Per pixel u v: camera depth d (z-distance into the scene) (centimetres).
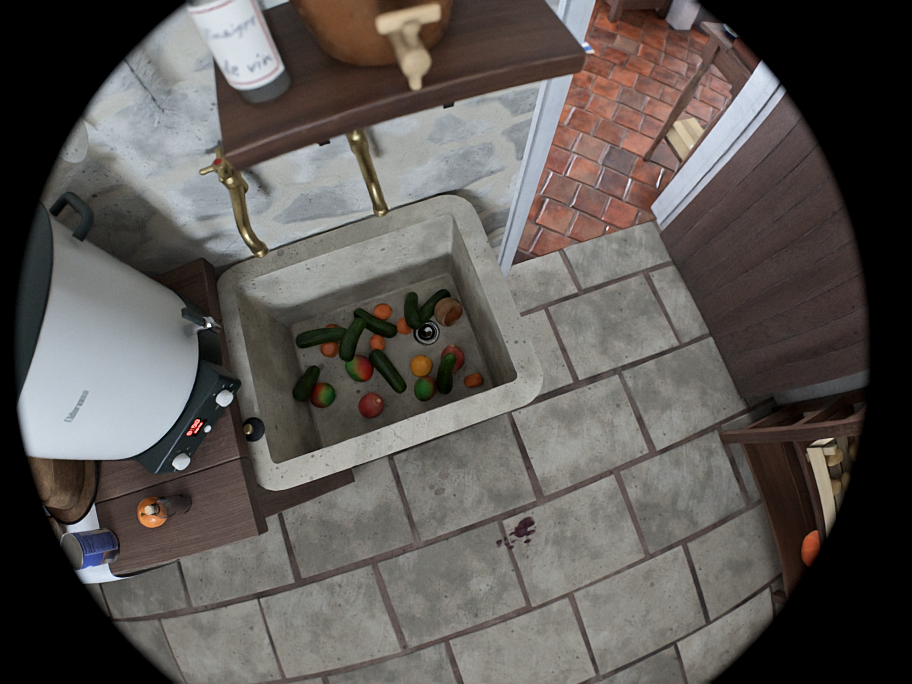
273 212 76.9
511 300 82.6
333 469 74.9
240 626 136.7
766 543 138.0
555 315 165.3
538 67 36.7
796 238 104.8
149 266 76.8
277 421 84.8
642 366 158.4
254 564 143.1
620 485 147.4
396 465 151.7
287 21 39.2
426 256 103.7
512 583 139.5
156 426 58.6
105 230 62.4
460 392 107.9
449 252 105.3
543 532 143.6
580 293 167.9
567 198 179.6
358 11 28.5
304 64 37.0
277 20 39.4
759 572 135.0
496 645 133.6
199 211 68.6
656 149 186.3
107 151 48.5
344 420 106.9
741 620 130.3
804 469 107.8
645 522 143.3
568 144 187.7
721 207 131.3
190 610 138.6
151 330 53.8
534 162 89.2
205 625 136.6
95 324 43.0
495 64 36.1
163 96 41.8
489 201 101.2
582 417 154.3
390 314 111.9
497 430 153.9
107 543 62.7
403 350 111.5
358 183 78.0
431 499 148.0
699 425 151.5
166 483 69.0
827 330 102.8
